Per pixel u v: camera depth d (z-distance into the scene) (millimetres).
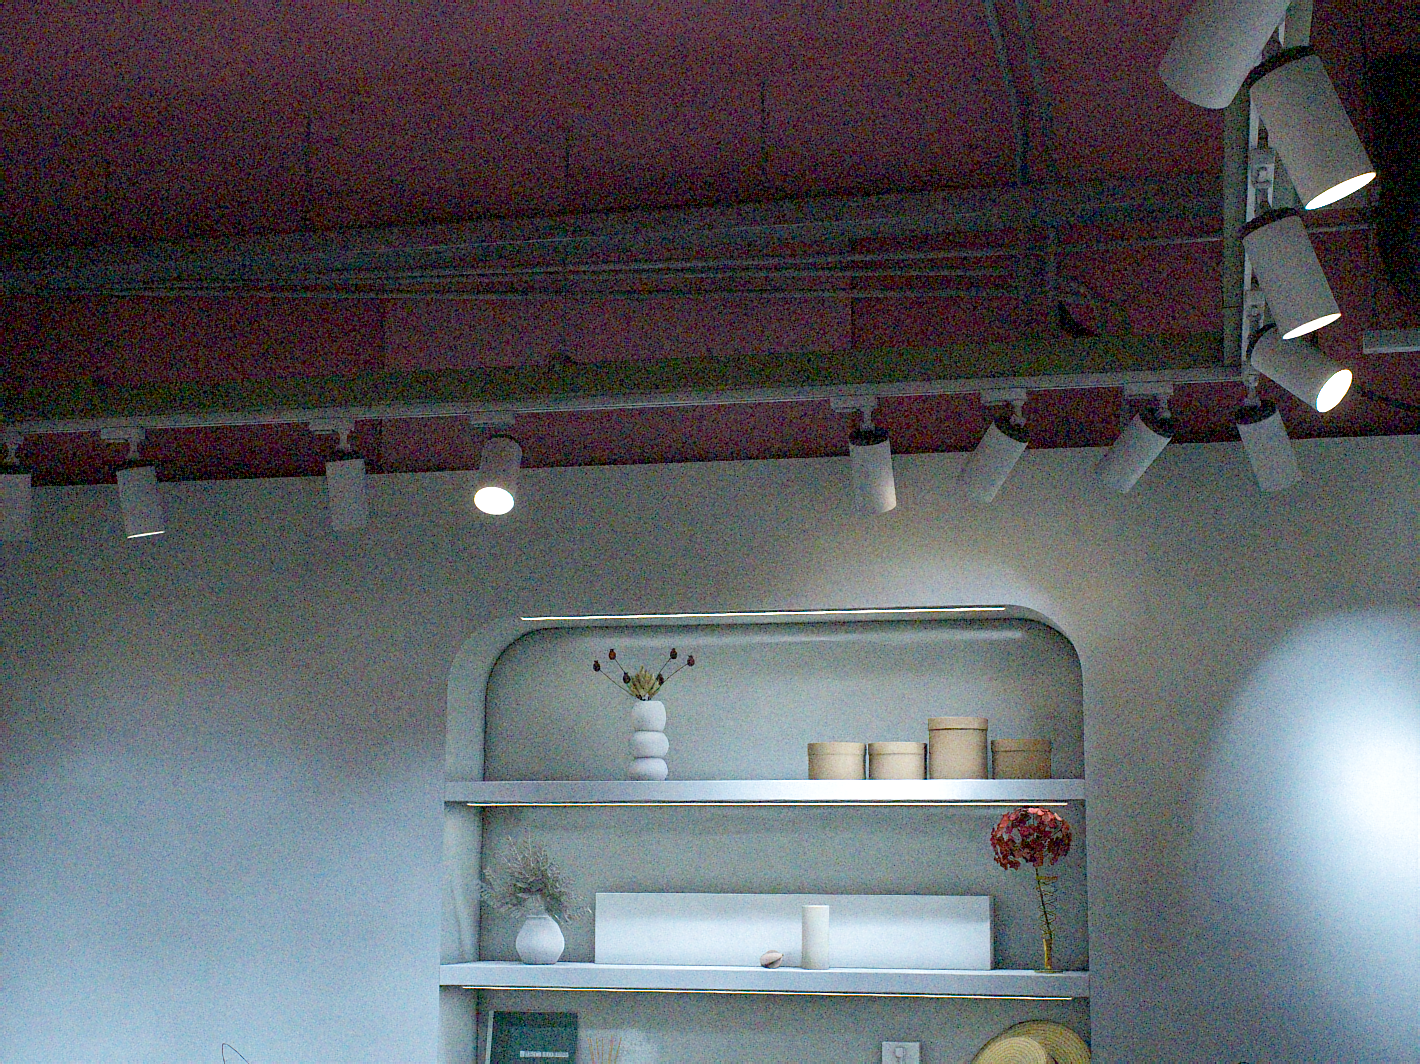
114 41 4285
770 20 4152
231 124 4750
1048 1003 4960
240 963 5128
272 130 4785
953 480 4924
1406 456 4708
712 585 5013
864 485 4502
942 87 4498
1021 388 4419
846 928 4994
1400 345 3992
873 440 4464
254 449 5463
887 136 4795
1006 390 4425
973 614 5049
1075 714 5048
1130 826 4716
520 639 5385
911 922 4963
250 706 5226
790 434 5140
